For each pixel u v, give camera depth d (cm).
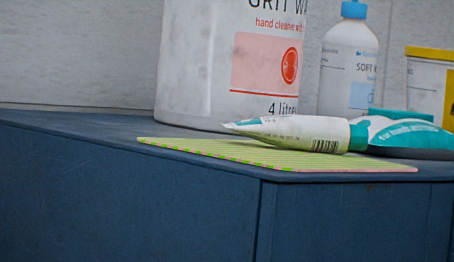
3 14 144.7
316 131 131.3
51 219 124.5
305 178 110.7
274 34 146.9
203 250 112.7
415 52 169.4
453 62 166.6
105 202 120.1
